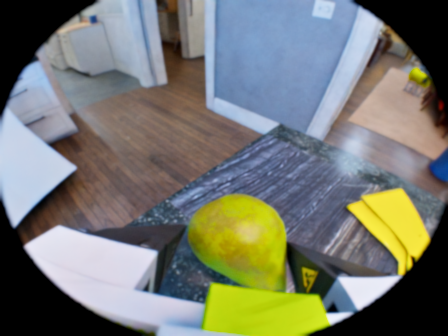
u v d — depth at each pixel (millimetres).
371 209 285
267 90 1578
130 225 265
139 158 1571
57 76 3036
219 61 1704
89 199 1256
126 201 1263
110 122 1949
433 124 2277
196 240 109
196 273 223
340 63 1078
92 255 58
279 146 406
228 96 1914
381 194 303
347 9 861
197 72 3101
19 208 896
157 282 81
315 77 1258
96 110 2128
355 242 254
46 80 1264
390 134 1989
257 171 350
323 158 385
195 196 305
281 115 1645
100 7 2337
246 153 386
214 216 111
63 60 3163
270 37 1271
